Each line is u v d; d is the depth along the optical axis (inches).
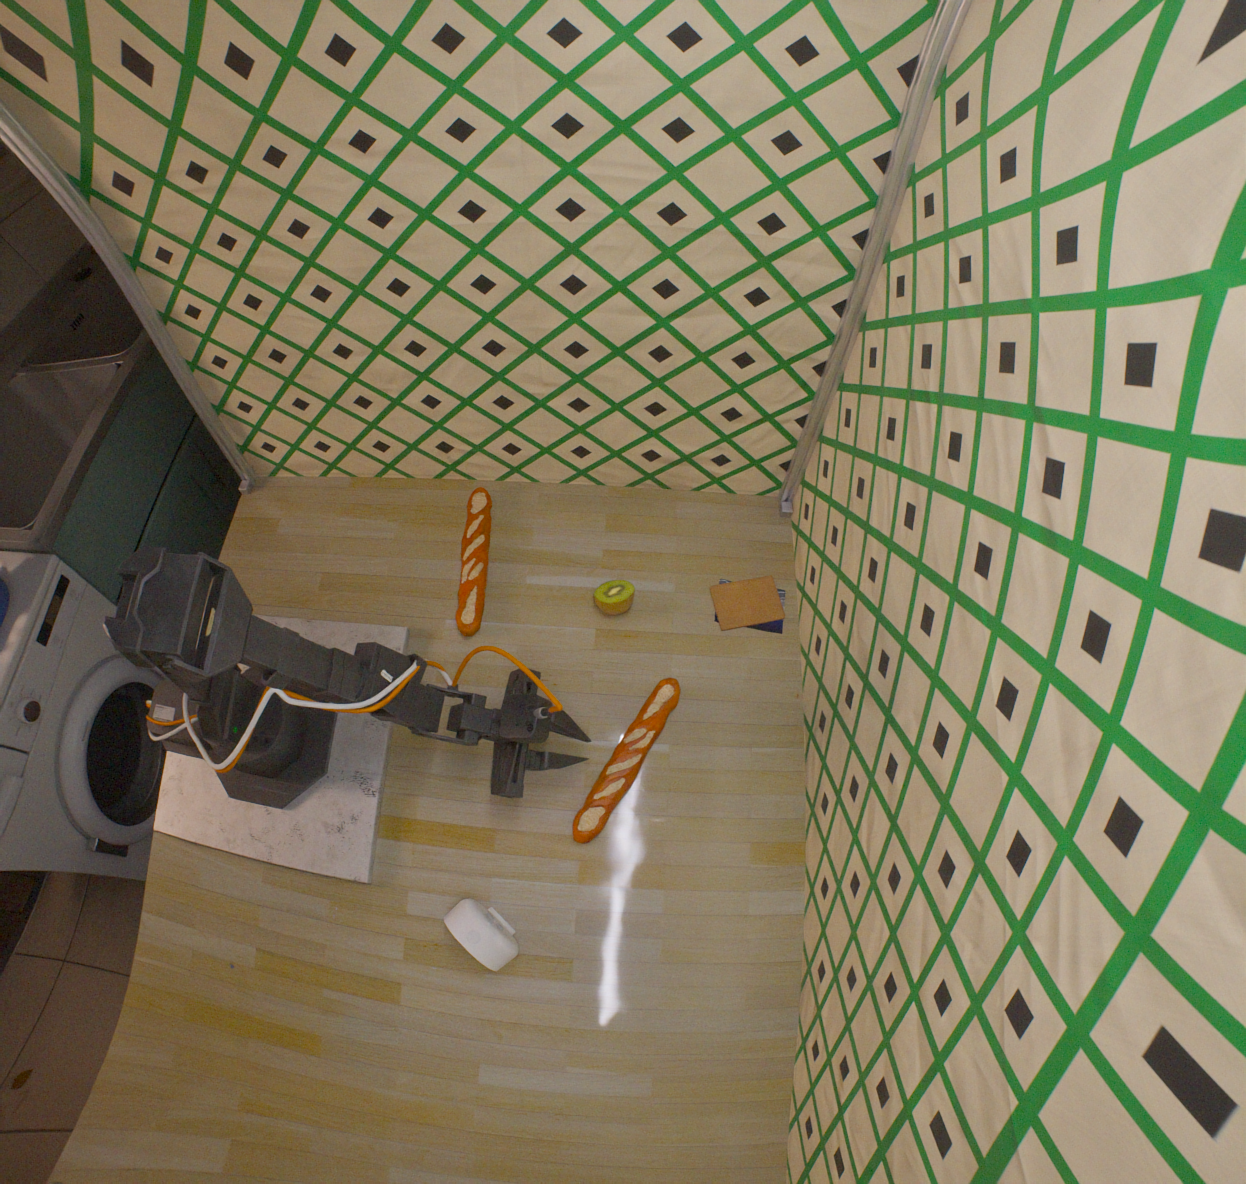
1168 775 8.54
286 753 30.96
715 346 30.44
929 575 20.45
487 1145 24.12
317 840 30.65
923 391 20.91
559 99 19.30
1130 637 10.11
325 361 32.11
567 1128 24.71
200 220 22.95
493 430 37.10
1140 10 9.34
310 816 31.21
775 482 39.84
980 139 14.35
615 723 34.58
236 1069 25.00
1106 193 9.88
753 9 15.51
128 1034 25.37
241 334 29.90
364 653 25.50
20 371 47.73
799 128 19.54
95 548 46.12
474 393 34.36
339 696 23.60
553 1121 24.88
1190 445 8.40
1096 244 10.36
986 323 15.98
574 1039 27.08
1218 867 7.37
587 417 35.74
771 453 37.38
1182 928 7.80
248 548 39.23
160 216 22.39
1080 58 10.45
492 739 29.31
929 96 16.63
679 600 37.84
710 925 29.82
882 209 21.52
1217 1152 7.36
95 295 55.59
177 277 25.78
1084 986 9.54
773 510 40.69
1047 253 12.23
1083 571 11.94
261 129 19.37
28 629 36.63
